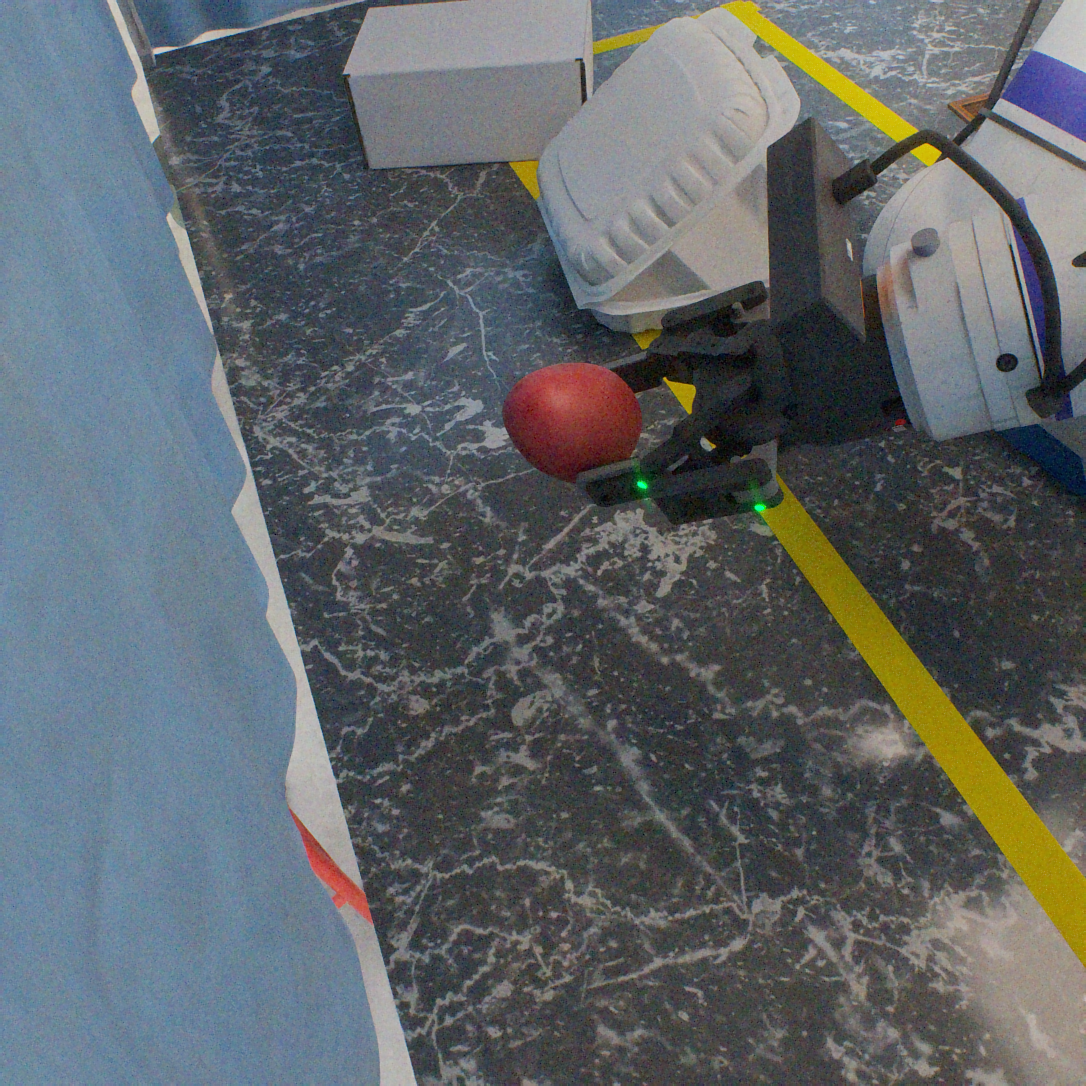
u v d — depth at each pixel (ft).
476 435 2.695
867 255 2.033
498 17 3.553
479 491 2.560
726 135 2.484
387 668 2.238
